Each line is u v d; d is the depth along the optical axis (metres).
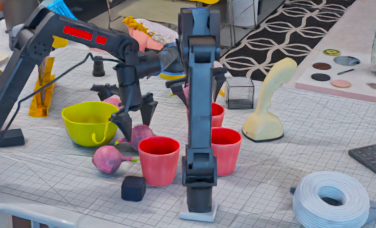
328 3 6.841
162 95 2.551
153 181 2.015
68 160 2.136
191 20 1.836
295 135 2.317
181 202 1.958
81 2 6.643
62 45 2.405
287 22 6.333
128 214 1.900
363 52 5.764
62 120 2.361
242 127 2.355
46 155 2.158
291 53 5.691
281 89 2.626
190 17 1.838
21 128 2.304
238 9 6.185
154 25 3.339
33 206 1.920
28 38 1.914
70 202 1.942
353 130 2.360
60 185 2.015
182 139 2.271
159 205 1.942
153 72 2.141
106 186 2.017
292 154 2.208
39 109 2.368
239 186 2.038
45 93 2.443
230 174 2.094
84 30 1.984
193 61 1.827
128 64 2.076
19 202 1.935
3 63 3.274
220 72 2.178
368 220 1.890
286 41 5.921
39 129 2.301
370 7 6.783
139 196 1.948
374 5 6.840
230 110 2.462
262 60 5.546
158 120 2.380
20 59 1.921
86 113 2.289
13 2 3.512
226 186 2.036
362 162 2.163
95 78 2.664
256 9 6.249
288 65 2.237
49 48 1.932
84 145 2.192
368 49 5.825
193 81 1.839
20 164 2.108
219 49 1.830
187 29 1.832
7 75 1.933
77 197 1.964
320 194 1.883
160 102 2.501
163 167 1.990
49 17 1.906
